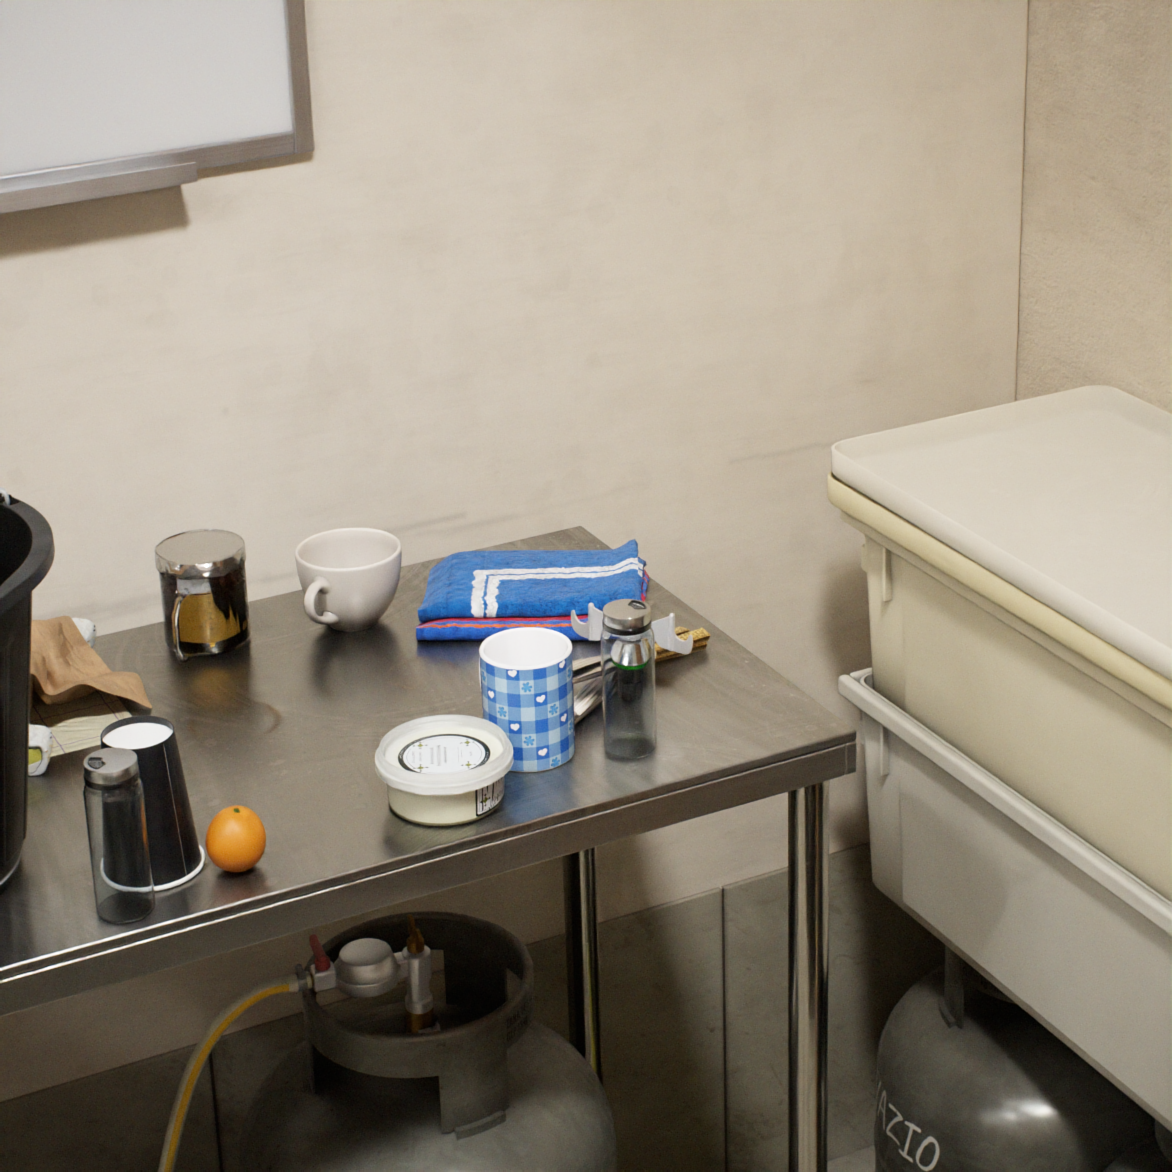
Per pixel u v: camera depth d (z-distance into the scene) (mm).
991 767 2666
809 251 2907
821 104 2853
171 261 2567
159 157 2511
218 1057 2879
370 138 2622
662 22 2732
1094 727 2473
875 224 2936
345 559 2587
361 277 2666
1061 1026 2639
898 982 3313
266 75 2539
